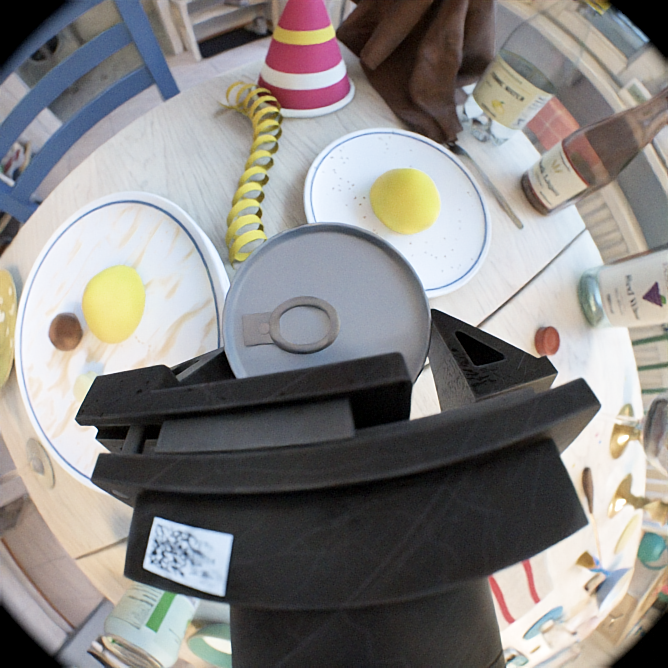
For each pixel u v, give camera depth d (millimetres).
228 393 52
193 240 165
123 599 106
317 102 203
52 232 184
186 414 50
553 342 214
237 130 210
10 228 796
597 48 180
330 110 214
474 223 213
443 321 98
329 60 165
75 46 714
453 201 215
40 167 232
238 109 208
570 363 228
